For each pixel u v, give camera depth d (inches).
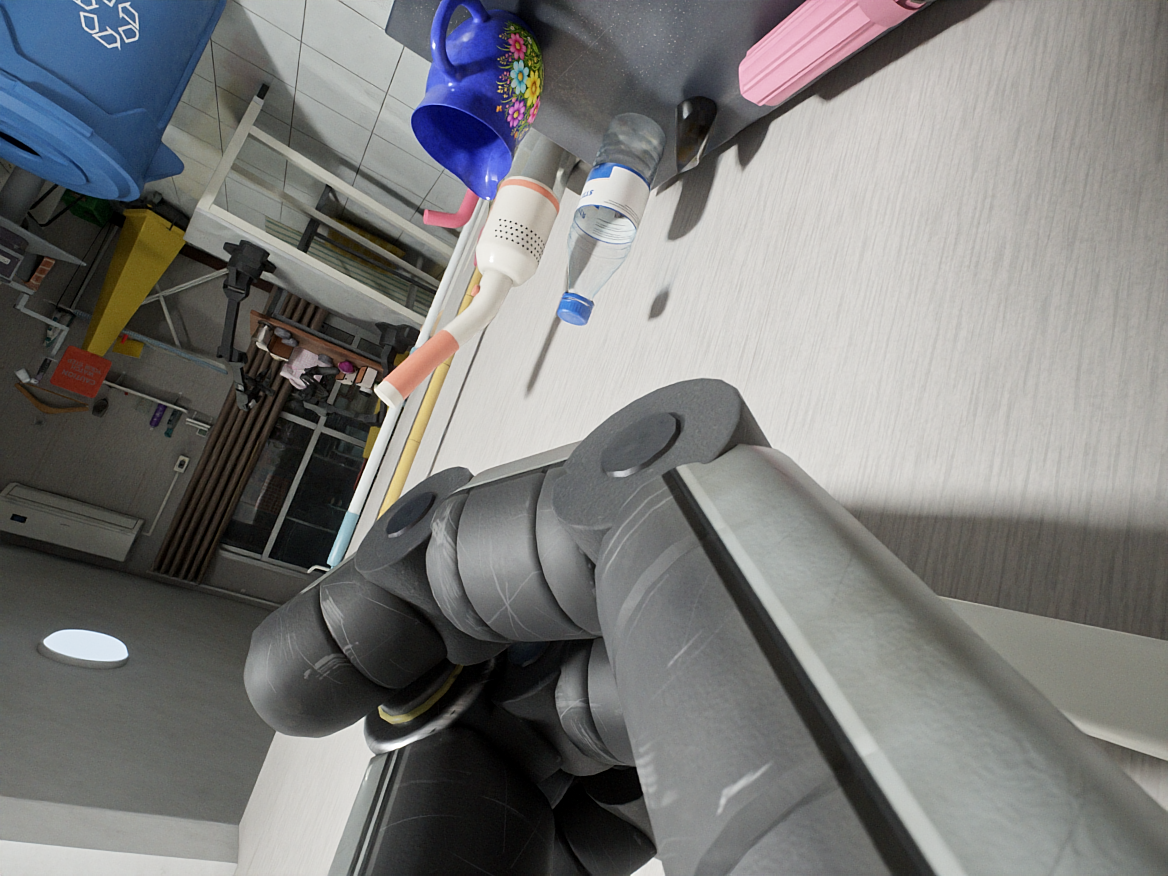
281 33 81.81
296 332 113.89
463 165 23.78
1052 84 13.68
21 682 90.62
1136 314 10.54
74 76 62.15
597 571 2.35
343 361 124.49
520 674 3.92
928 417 13.20
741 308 20.66
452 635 3.52
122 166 67.27
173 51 70.77
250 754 92.75
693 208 26.48
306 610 3.53
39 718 82.47
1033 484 10.91
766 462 2.12
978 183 14.37
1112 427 10.21
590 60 22.86
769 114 23.99
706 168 26.89
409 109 88.75
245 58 89.45
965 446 12.25
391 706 3.99
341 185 100.59
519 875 3.25
